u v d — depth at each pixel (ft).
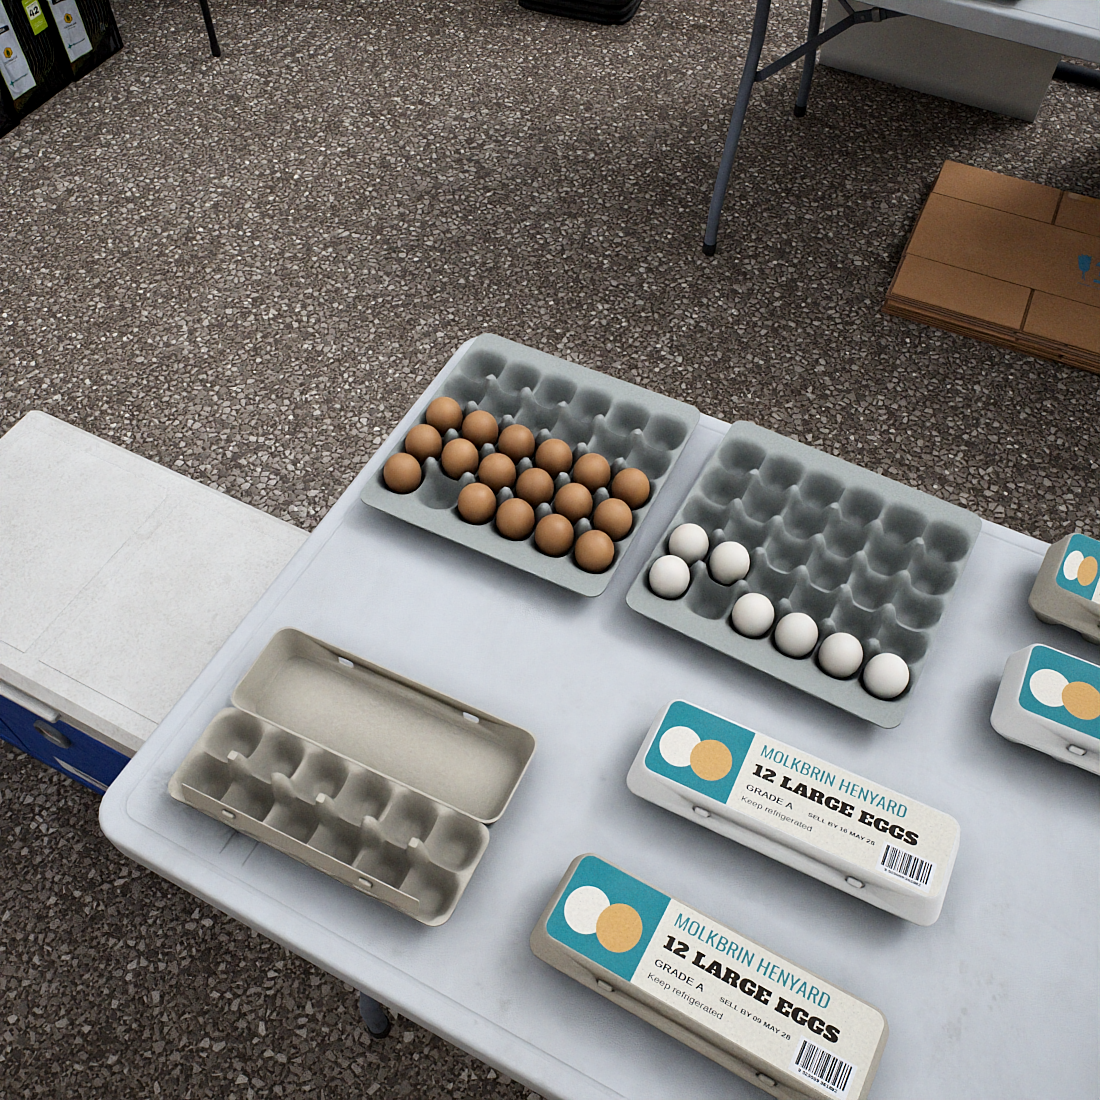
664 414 4.216
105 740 4.758
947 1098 2.943
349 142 9.396
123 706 4.693
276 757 3.477
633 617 3.813
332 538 4.002
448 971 3.126
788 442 4.134
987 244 8.394
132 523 5.251
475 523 3.941
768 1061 2.782
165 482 5.402
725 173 8.040
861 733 3.562
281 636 3.650
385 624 3.792
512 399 4.295
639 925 2.976
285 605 3.834
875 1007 2.863
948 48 9.347
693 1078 2.968
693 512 4.003
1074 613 3.637
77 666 4.800
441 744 3.523
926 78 9.724
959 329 8.040
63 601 4.994
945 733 3.564
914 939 3.184
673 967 2.913
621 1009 3.069
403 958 3.146
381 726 3.559
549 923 2.978
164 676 4.773
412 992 3.092
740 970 2.910
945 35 9.248
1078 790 3.452
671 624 3.668
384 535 4.011
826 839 3.119
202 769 3.416
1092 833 3.371
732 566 3.730
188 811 3.397
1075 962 3.149
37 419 5.636
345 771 3.377
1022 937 3.189
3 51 9.156
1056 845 3.349
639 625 3.795
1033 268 8.237
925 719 3.592
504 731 3.481
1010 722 3.404
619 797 3.431
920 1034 3.035
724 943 2.950
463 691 3.643
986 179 8.858
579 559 3.797
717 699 3.631
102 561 5.122
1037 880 3.286
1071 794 3.444
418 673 3.681
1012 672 3.505
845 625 3.780
